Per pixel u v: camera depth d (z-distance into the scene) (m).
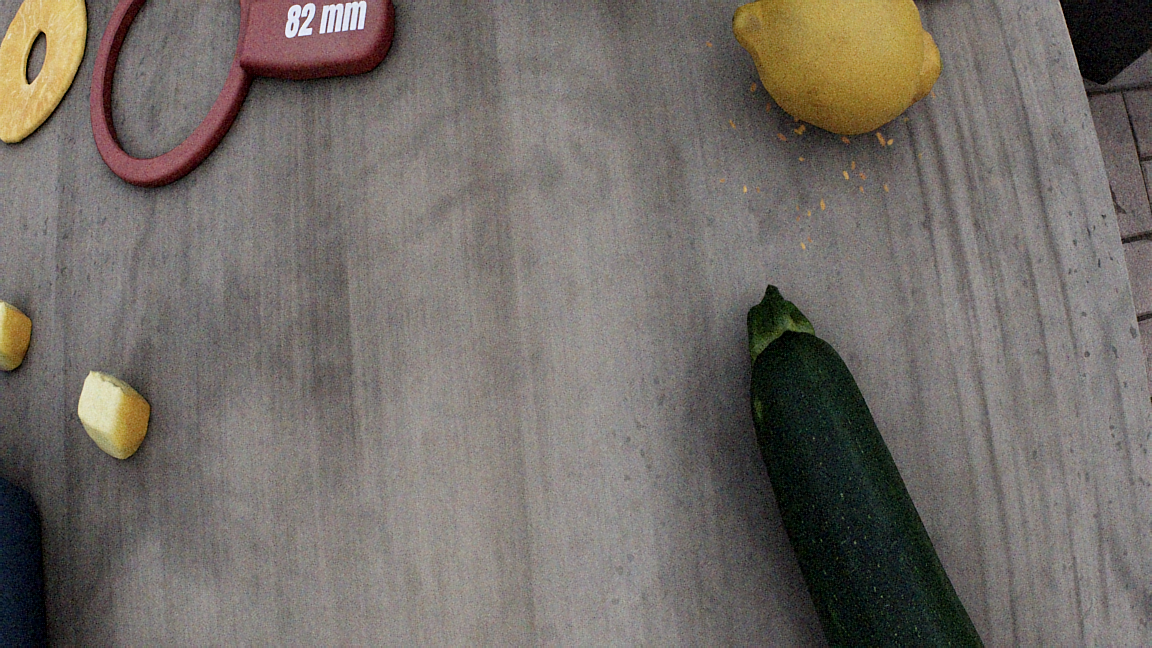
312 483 0.252
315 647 0.242
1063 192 0.240
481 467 0.247
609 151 0.260
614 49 0.267
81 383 0.270
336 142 0.273
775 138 0.255
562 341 0.251
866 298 0.242
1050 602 0.218
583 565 0.238
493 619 0.238
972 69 0.252
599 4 0.270
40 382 0.273
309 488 0.252
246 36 0.271
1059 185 0.241
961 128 0.248
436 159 0.267
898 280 0.242
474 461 0.247
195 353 0.265
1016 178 0.243
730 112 0.258
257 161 0.276
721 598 0.232
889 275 0.243
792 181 0.252
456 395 0.252
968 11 0.255
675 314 0.248
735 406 0.241
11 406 0.273
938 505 0.229
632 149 0.260
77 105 0.294
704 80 0.261
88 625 0.252
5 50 0.301
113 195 0.283
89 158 0.288
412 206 0.265
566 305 0.253
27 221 0.288
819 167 0.251
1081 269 0.235
